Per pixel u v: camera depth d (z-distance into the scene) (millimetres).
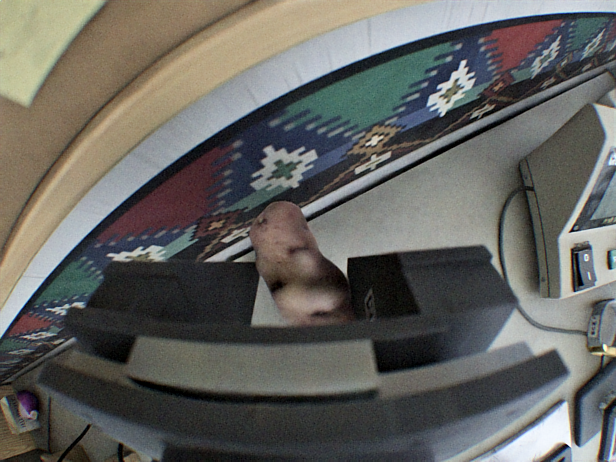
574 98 196
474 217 207
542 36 95
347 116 121
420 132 174
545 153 153
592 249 140
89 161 52
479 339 50
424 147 206
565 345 163
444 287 51
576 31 90
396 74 102
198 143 92
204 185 120
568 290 143
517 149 207
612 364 128
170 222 135
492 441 161
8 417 219
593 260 139
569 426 130
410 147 193
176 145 87
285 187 165
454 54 99
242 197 151
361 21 68
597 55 135
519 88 162
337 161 163
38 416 285
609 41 106
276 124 104
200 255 206
